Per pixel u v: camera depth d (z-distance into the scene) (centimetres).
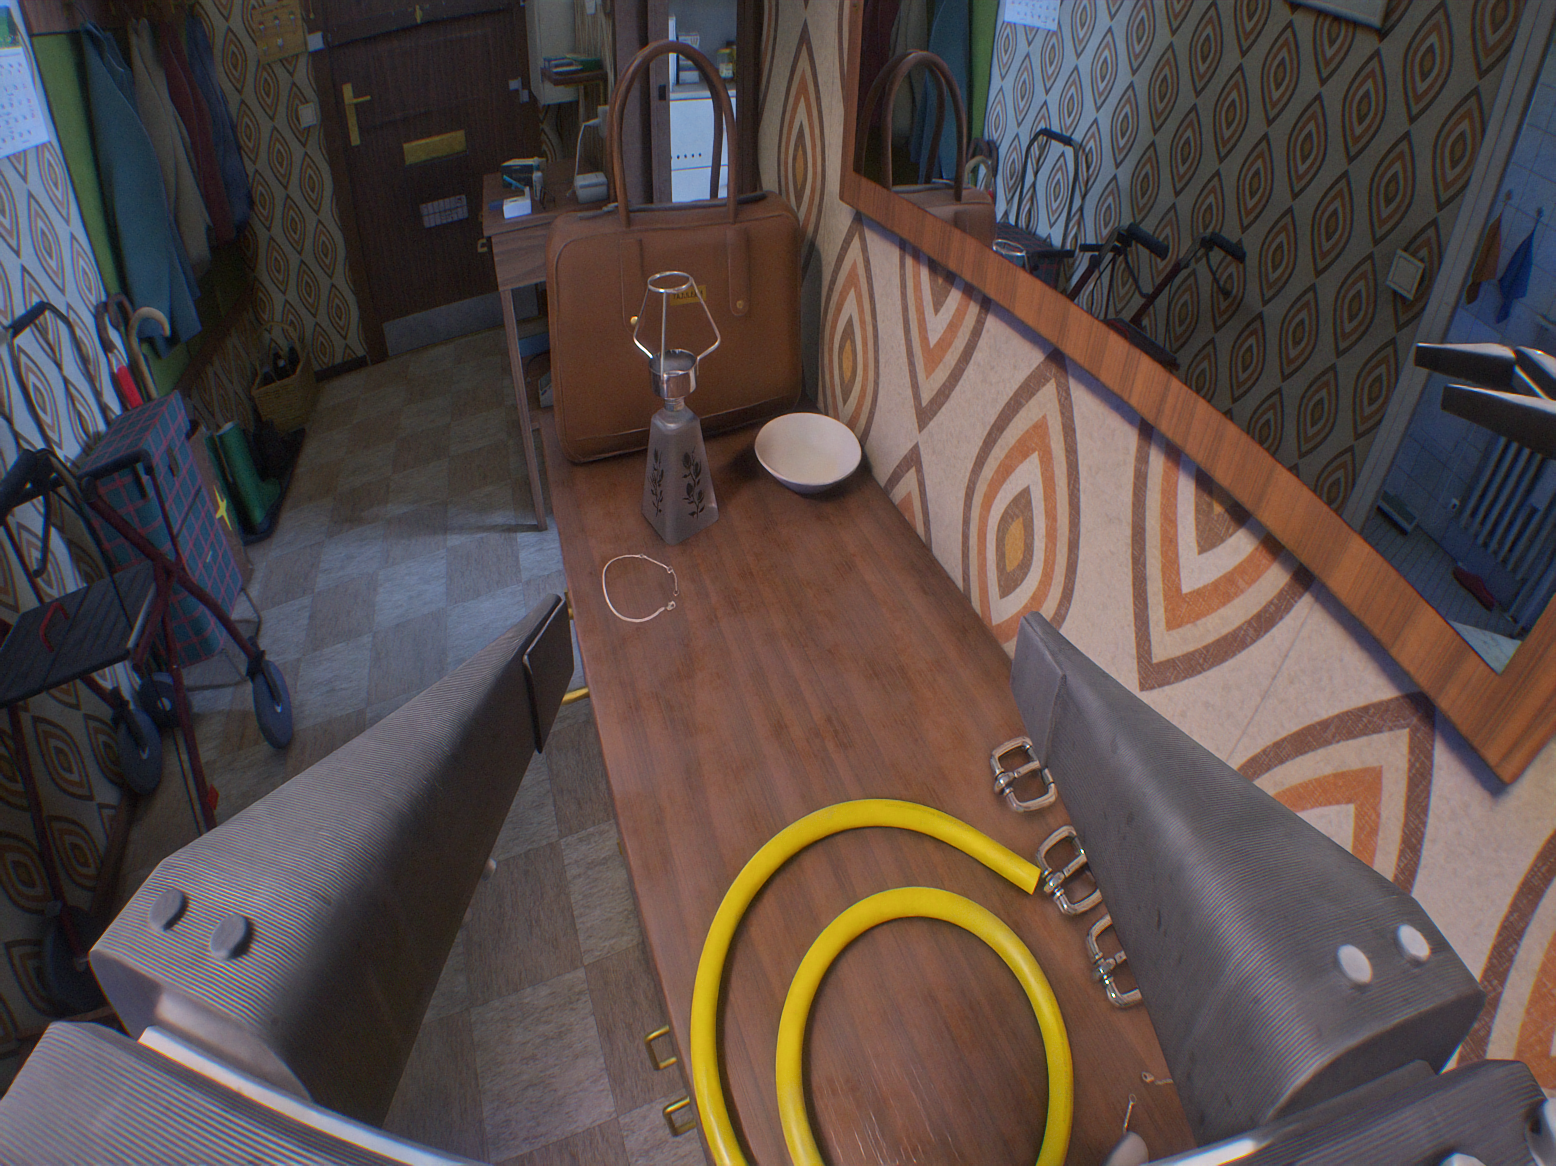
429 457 224.3
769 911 33.8
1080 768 8.6
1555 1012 12.9
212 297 192.4
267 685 128.8
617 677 44.4
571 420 57.9
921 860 36.1
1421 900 18.9
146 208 127.5
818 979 30.4
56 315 94.5
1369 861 21.5
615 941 115.4
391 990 5.4
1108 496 35.4
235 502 185.6
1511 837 15.0
